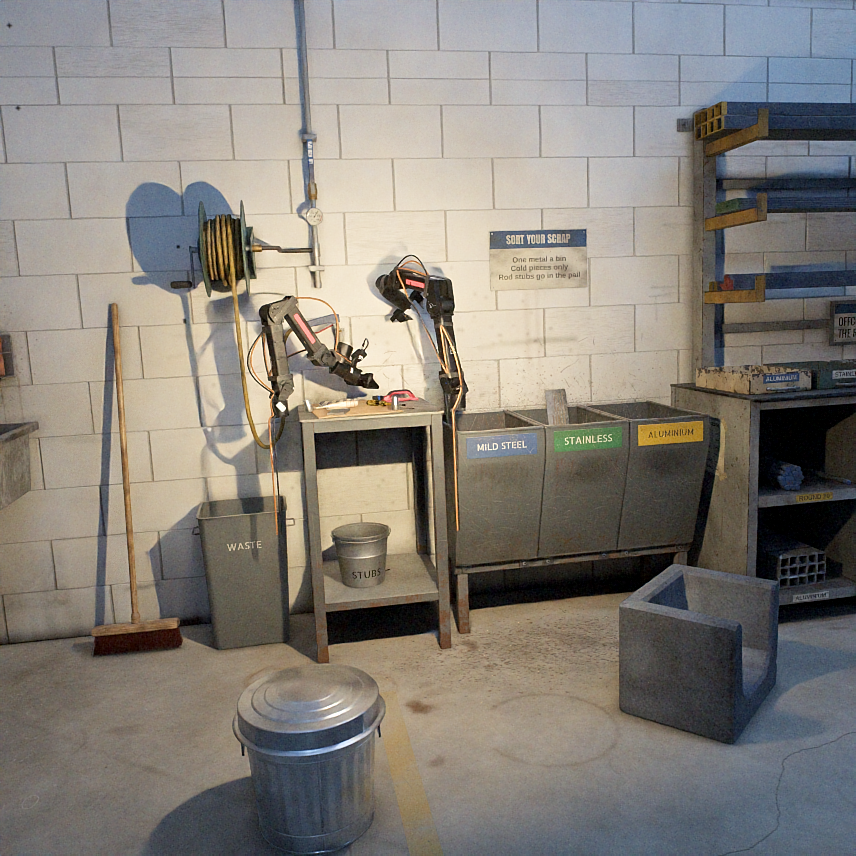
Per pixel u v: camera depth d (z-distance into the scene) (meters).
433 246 3.110
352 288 3.077
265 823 1.809
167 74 2.846
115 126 2.840
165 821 1.912
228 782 2.066
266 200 2.972
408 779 2.046
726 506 2.934
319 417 2.645
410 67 2.997
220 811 1.944
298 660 2.789
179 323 2.979
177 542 3.095
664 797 1.924
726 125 2.888
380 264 3.084
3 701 2.565
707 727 2.171
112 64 2.809
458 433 2.703
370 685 1.891
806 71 3.286
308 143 2.915
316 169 2.988
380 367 3.140
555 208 3.179
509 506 2.829
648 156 3.218
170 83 2.853
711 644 2.129
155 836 1.857
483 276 3.164
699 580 2.513
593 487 2.863
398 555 3.230
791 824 1.801
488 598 3.311
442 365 2.662
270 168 2.958
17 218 2.825
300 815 1.749
